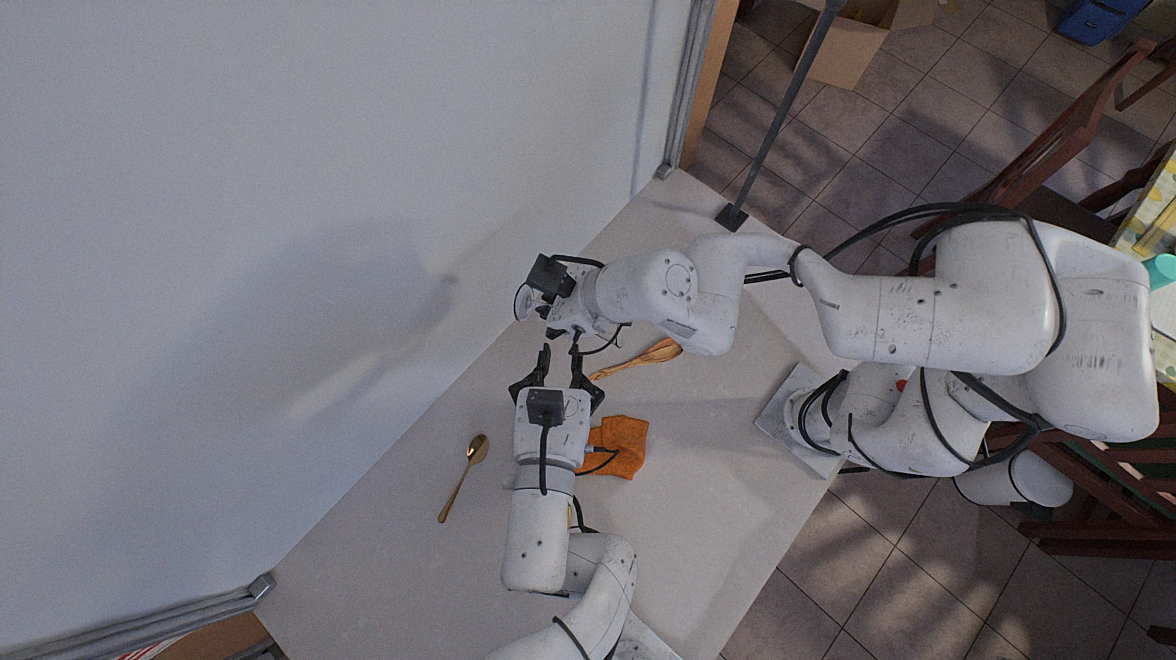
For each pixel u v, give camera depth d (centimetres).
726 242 53.1
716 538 91.8
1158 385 114.2
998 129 223.1
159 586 66.5
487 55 52.2
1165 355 107.4
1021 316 38.3
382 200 53.6
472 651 86.0
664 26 78.0
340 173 46.9
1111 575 158.8
